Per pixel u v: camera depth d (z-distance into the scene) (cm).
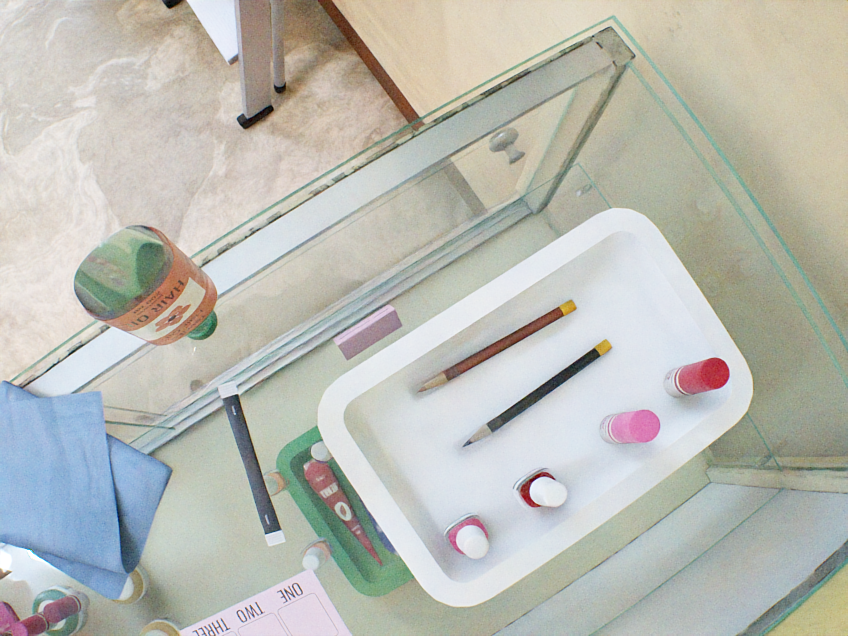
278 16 126.7
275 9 124.5
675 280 50.1
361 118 154.3
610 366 51.0
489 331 50.9
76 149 151.8
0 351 144.0
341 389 48.3
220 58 156.0
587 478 49.6
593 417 50.4
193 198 150.5
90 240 148.5
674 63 60.6
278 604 47.9
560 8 72.1
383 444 49.7
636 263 51.7
